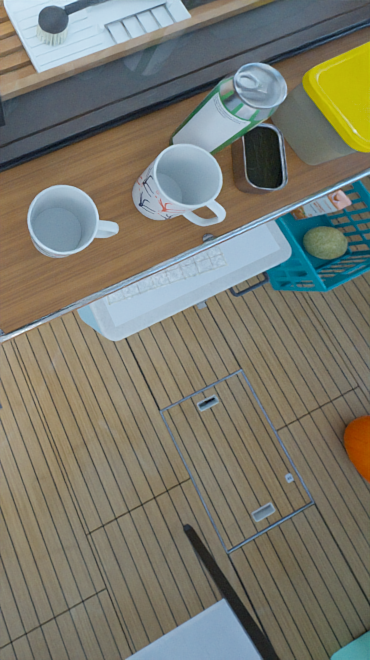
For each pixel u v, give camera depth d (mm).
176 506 1120
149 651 847
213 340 1259
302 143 433
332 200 1191
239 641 854
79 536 1095
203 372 1229
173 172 421
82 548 1087
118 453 1159
